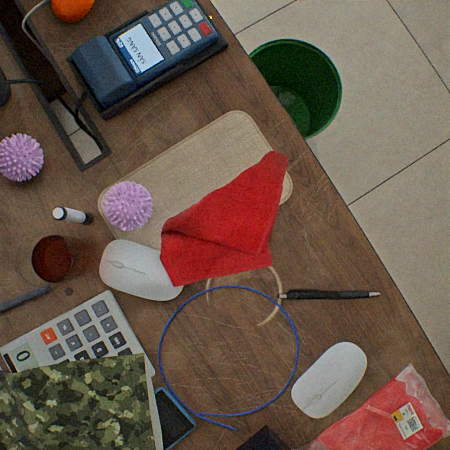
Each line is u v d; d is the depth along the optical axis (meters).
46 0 0.681
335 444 0.663
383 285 0.681
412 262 1.435
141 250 0.655
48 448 0.645
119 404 0.656
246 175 0.669
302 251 0.682
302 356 0.677
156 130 0.685
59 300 0.675
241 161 0.680
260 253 0.679
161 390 0.662
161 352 0.675
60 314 0.675
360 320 0.679
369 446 0.664
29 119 0.683
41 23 0.688
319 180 0.685
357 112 1.447
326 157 1.442
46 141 0.682
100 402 0.653
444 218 1.440
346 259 0.682
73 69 0.656
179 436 0.661
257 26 1.452
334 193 0.685
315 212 0.683
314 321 0.679
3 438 0.663
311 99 1.385
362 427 0.665
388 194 1.441
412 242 1.437
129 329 0.664
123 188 0.625
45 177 0.681
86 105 0.685
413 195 1.441
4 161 0.625
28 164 0.634
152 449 0.656
